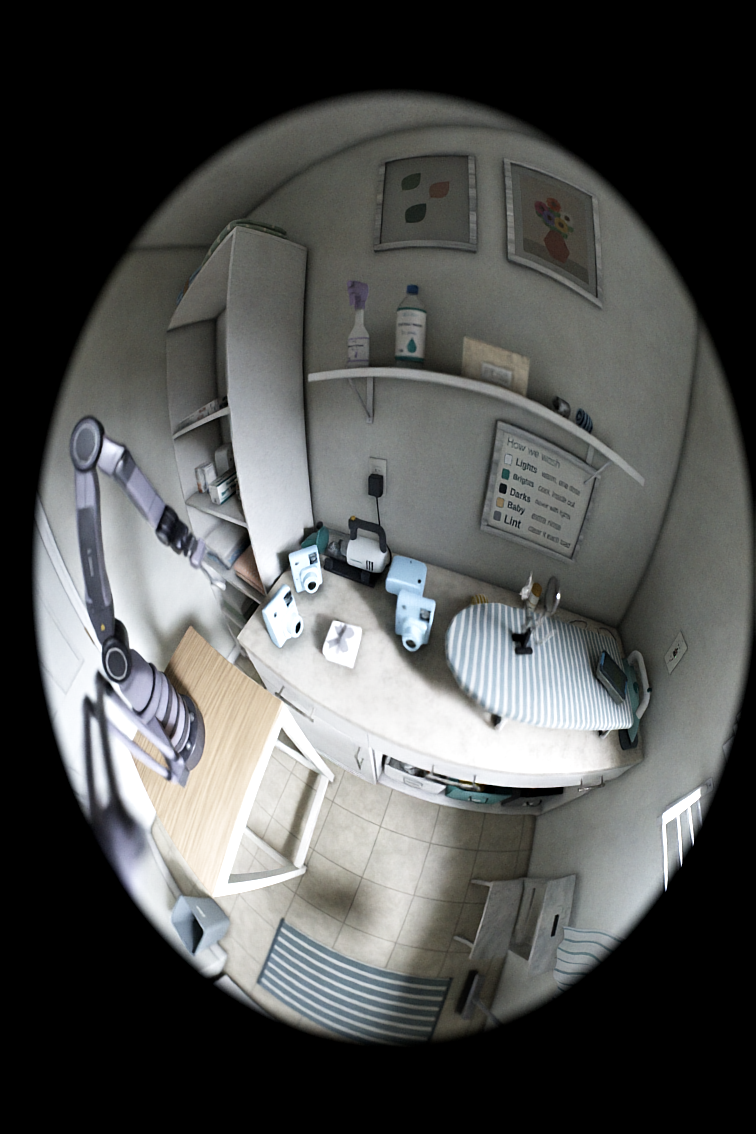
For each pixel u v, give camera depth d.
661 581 0.383
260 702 0.532
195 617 1.061
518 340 0.441
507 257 0.299
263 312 0.408
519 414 0.556
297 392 0.707
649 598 0.458
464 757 0.453
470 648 0.531
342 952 0.299
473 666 0.498
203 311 0.429
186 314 0.344
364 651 0.648
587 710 0.375
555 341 0.384
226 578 0.938
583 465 0.507
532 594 0.705
